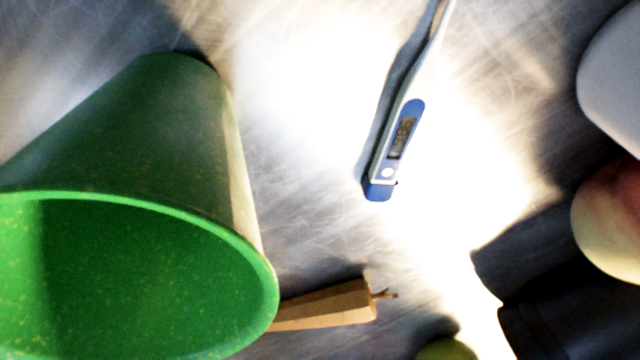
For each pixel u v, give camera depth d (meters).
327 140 0.194
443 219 0.253
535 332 0.283
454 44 0.166
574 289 0.278
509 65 0.177
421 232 0.260
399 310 0.337
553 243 0.292
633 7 0.153
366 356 0.400
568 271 0.296
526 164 0.226
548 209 0.260
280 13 0.148
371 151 0.203
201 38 0.151
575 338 0.263
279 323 0.282
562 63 0.180
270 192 0.215
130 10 0.140
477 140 0.208
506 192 0.242
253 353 0.359
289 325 0.281
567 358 0.264
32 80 0.153
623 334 0.248
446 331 0.382
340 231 0.248
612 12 0.165
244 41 0.154
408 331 0.370
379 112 0.186
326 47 0.160
